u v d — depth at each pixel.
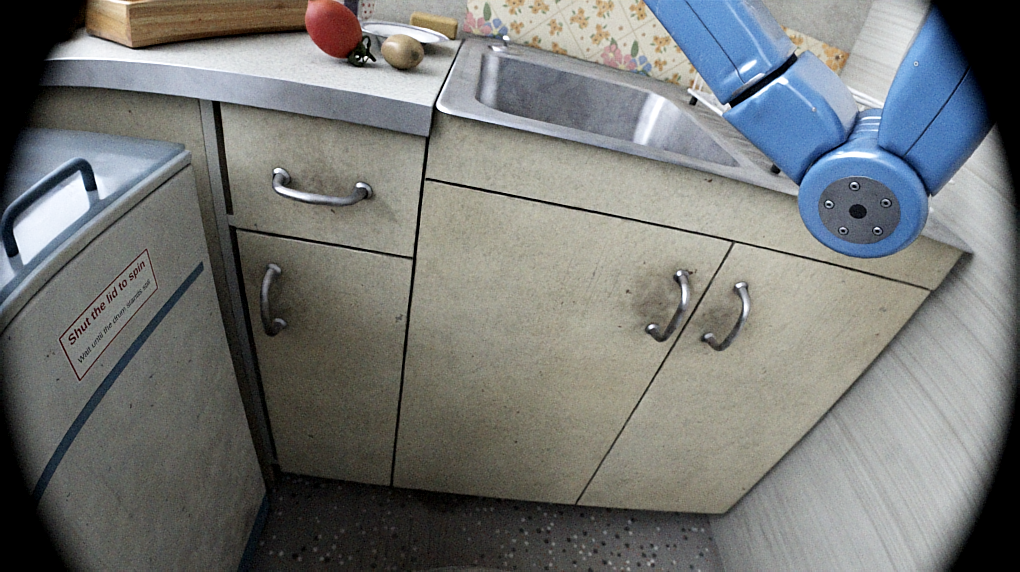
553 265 0.589
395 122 0.457
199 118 0.478
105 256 0.339
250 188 0.516
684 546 1.047
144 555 0.434
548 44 0.863
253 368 0.727
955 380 0.581
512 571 0.927
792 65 0.368
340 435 0.811
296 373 0.710
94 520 0.347
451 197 0.528
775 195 0.530
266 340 0.665
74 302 0.309
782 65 0.373
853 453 0.744
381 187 0.519
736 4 0.357
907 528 0.607
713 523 1.096
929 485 0.588
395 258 0.579
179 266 0.458
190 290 0.488
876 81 0.789
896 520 0.630
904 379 0.672
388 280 0.601
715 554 1.044
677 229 0.562
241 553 0.742
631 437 0.826
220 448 0.621
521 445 0.835
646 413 0.783
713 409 0.780
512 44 0.866
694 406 0.774
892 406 0.685
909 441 0.641
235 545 0.711
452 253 0.576
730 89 0.399
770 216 0.548
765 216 0.548
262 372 0.708
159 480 0.463
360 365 0.699
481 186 0.521
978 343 0.551
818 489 0.805
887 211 0.353
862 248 0.390
